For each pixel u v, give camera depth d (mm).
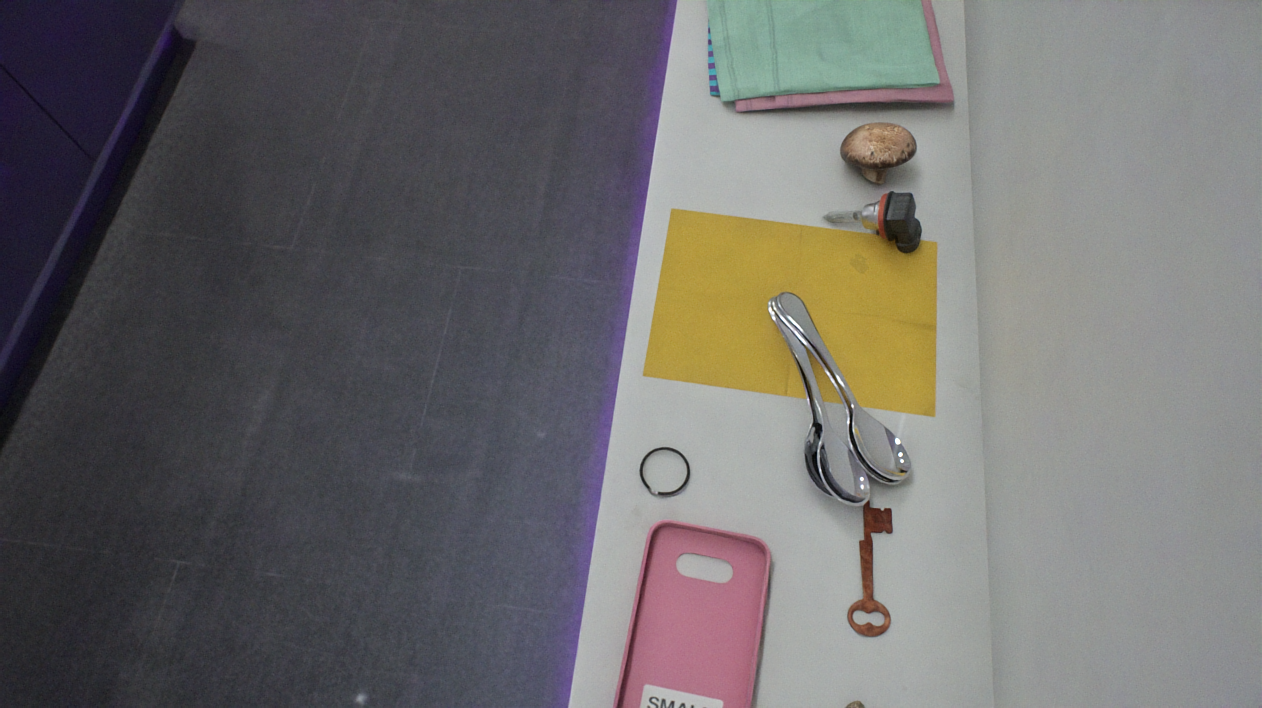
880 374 522
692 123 607
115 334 1565
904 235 543
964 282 550
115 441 1475
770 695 444
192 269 1624
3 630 1342
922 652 453
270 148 1746
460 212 1675
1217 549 277
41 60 1436
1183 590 292
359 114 1783
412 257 1631
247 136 1760
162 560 1387
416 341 1554
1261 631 253
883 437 500
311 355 1544
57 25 1462
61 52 1476
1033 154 475
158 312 1584
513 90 1807
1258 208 276
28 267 1456
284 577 1373
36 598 1363
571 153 1734
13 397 1513
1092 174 398
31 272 1463
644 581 468
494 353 1542
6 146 1385
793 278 551
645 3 1913
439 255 1632
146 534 1405
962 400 514
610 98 1795
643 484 491
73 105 1515
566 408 1496
